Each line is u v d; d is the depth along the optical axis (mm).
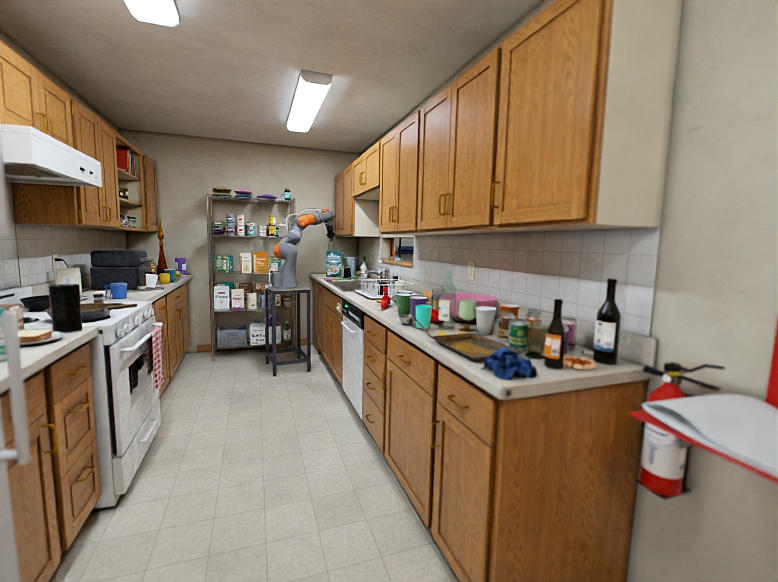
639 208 1212
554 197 1276
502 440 1120
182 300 3839
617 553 1358
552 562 1250
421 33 2029
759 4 997
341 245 4835
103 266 2864
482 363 1288
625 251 1372
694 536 1175
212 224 4282
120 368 1807
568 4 1191
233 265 4432
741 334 1052
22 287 2139
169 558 1550
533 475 1175
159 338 2293
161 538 1653
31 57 2357
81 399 1605
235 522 1759
